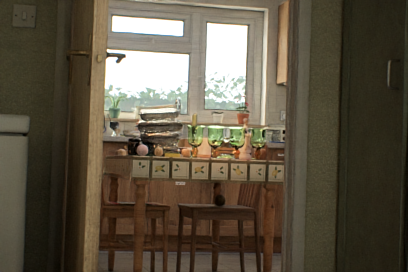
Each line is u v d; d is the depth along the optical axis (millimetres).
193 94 7413
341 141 3356
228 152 5075
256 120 7536
